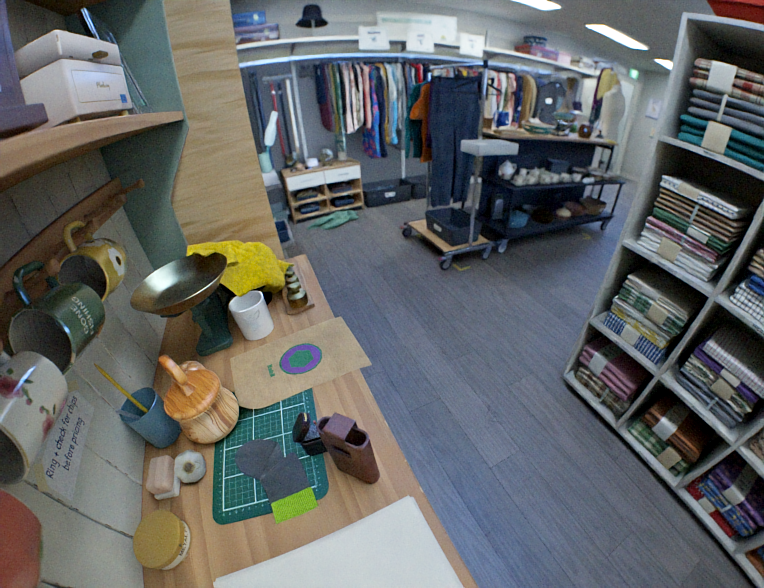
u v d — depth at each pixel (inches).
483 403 60.03
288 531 13.54
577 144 109.70
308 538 13.38
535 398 60.89
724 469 36.52
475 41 105.60
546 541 40.96
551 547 40.25
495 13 109.42
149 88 15.83
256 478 15.29
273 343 23.34
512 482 48.19
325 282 91.67
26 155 3.30
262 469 15.67
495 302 84.82
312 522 13.98
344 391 20.18
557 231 124.81
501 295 87.41
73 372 11.21
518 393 61.84
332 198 138.42
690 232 31.90
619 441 53.06
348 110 100.71
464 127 80.80
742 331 36.01
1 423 4.23
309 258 103.36
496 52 117.95
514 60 134.75
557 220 111.72
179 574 11.13
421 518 13.64
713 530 36.53
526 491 46.98
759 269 25.75
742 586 30.59
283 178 119.58
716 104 22.75
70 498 8.33
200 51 17.49
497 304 84.15
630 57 147.06
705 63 21.12
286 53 92.41
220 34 17.38
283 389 19.93
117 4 9.99
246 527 13.44
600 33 111.98
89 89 6.72
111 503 10.88
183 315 26.20
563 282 93.83
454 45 107.53
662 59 124.22
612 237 124.47
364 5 91.71
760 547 29.89
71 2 6.89
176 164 20.86
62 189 11.65
